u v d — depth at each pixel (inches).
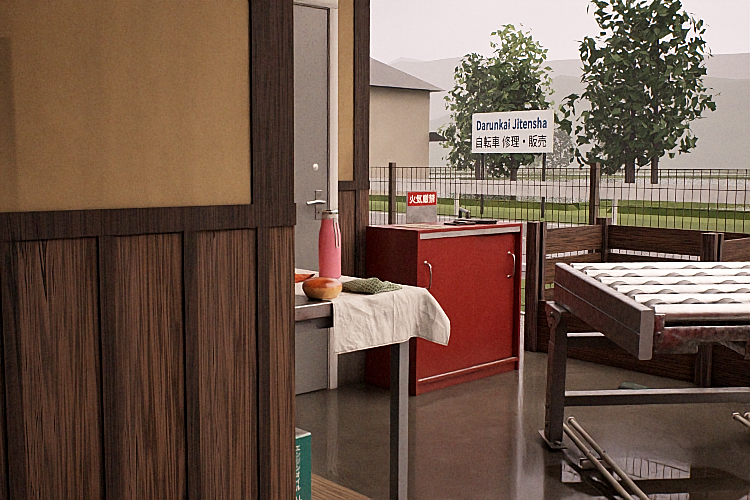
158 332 66.40
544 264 217.42
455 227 179.81
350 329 90.29
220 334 70.30
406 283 174.84
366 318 91.74
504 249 193.18
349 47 176.80
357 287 93.71
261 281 72.39
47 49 58.80
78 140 60.82
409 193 190.91
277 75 71.79
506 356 196.89
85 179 61.40
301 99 169.55
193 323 68.20
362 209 182.94
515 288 196.52
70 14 59.69
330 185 175.81
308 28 169.30
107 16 61.53
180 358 67.92
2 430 58.83
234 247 70.54
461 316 183.31
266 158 71.71
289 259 74.53
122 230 63.37
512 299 196.68
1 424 58.75
